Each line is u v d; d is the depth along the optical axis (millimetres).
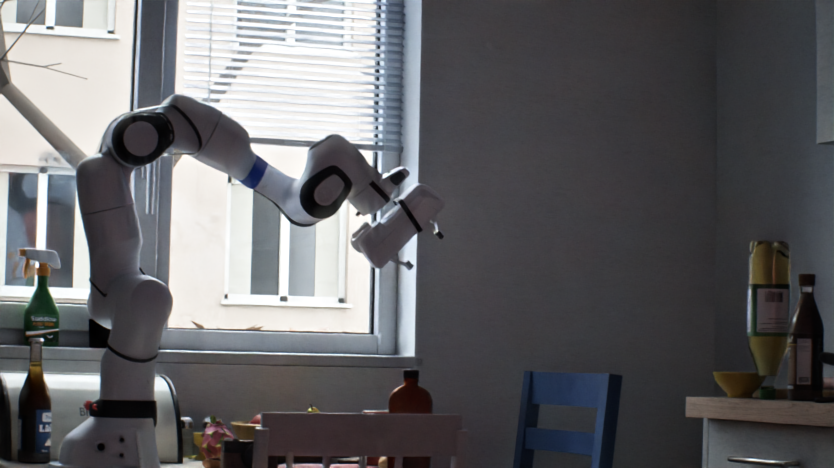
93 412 3572
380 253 3766
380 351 4500
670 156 4694
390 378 4378
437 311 4433
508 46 4547
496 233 4502
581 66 4617
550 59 4587
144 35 4311
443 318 4437
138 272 3659
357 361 4350
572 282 4569
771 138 4496
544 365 4527
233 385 4236
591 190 4605
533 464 4499
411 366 4400
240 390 4241
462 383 4444
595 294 4590
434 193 3783
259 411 4254
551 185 4565
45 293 4128
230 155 3636
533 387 4324
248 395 4247
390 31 4564
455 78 4489
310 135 4439
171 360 4186
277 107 4417
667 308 4663
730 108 4689
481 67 4516
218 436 3785
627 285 4625
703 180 4726
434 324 4428
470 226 4478
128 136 3516
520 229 4527
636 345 4624
